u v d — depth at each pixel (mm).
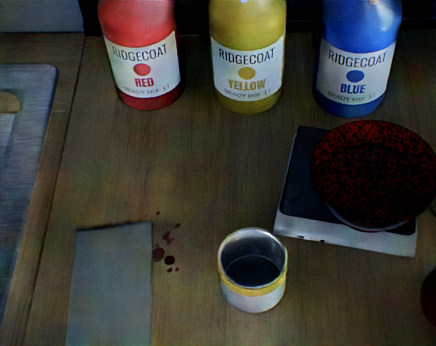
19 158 804
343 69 750
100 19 748
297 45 896
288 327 663
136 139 816
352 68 744
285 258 645
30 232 745
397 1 716
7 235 741
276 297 663
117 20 730
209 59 890
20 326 680
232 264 702
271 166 781
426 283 631
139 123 830
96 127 830
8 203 767
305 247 715
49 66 892
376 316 665
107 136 821
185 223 741
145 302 685
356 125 716
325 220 713
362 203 707
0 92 874
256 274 694
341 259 705
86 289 696
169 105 840
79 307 684
